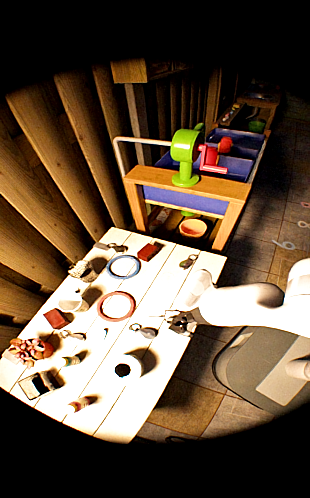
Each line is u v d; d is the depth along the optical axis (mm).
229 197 647
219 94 1305
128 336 687
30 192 622
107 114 746
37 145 565
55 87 529
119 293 767
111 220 1169
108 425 520
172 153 572
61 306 675
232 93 1663
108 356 651
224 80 1299
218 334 1125
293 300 186
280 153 2191
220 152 1188
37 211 679
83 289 803
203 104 1629
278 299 248
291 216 1609
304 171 1968
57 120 577
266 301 237
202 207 805
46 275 853
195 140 531
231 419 855
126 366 629
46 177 686
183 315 394
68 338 674
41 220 711
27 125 505
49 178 699
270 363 772
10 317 794
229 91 1546
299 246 1433
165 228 1396
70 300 726
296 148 2258
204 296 320
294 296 188
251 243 1478
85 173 847
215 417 870
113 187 1018
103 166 880
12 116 479
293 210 1648
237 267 1369
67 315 743
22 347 582
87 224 960
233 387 732
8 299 713
